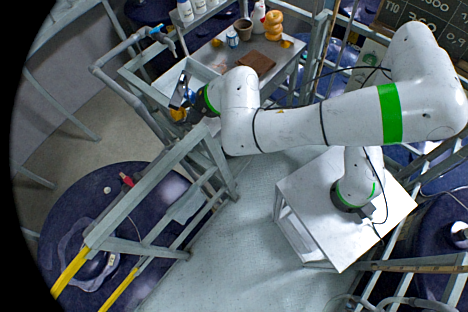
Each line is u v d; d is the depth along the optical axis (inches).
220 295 58.73
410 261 37.91
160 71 214.17
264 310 57.25
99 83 226.04
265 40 53.58
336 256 32.94
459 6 31.13
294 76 61.48
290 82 64.27
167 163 31.44
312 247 55.73
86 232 34.46
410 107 14.96
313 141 19.18
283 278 61.00
